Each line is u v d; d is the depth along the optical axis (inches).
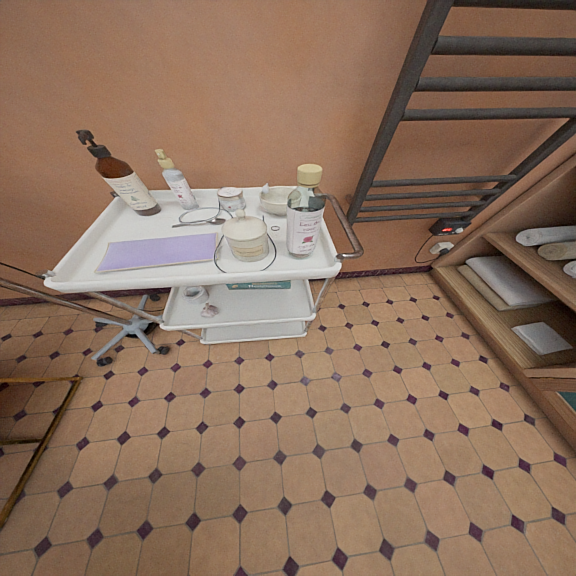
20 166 18.71
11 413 31.73
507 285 37.48
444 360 37.68
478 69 15.86
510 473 27.87
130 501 25.84
